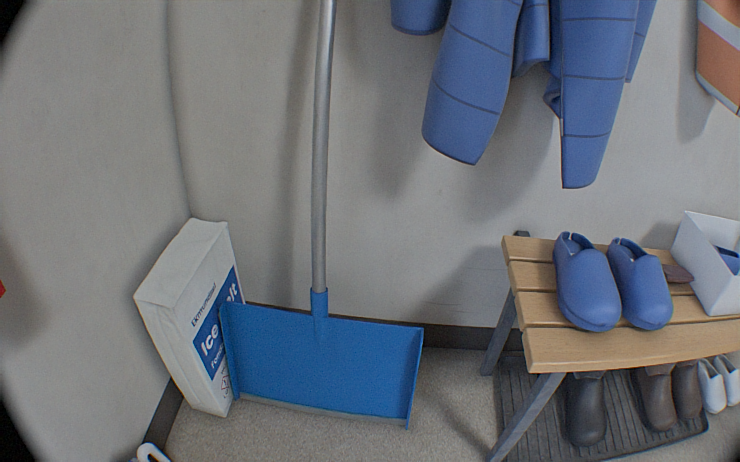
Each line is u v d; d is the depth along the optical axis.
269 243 0.956
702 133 0.678
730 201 0.759
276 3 0.642
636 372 0.948
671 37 0.576
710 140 0.682
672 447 0.733
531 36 0.535
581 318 0.562
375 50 0.688
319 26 0.585
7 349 0.299
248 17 0.658
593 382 0.845
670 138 0.703
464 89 0.544
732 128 0.649
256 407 0.893
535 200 0.831
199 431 0.798
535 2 0.509
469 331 1.066
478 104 0.560
